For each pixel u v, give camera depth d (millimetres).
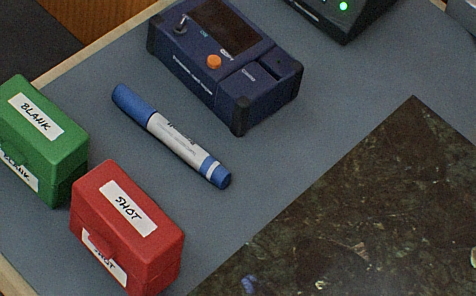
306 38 1087
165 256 828
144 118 957
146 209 843
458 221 966
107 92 988
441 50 1116
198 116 990
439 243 945
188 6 1030
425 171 998
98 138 951
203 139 973
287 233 921
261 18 1093
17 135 872
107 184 852
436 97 1068
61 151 865
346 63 1074
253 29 1025
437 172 1000
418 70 1088
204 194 933
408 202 969
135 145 954
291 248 912
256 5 1105
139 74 1011
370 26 1118
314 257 910
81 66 1003
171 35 1000
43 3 1781
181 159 953
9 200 889
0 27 1370
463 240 953
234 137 982
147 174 935
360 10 1072
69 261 862
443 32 1135
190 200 926
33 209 888
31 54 1349
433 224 958
